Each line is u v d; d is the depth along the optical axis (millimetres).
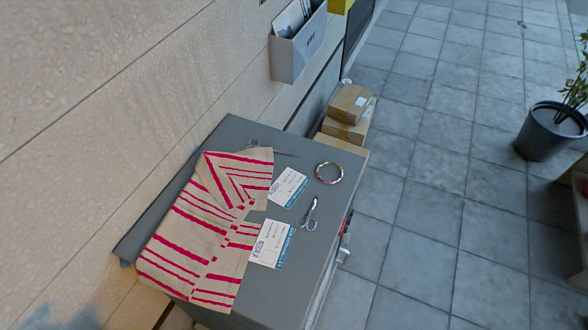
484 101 2081
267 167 780
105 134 546
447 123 1946
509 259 1411
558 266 1395
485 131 1908
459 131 1905
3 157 411
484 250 1435
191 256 634
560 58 2412
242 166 778
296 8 1089
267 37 991
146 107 614
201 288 597
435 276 1358
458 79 2225
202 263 625
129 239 659
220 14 735
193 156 800
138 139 621
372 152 1788
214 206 704
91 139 523
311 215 702
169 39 613
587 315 1264
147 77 592
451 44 2507
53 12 411
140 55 566
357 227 1496
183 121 734
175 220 679
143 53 571
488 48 2480
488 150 1814
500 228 1506
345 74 2237
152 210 702
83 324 642
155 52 591
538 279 1357
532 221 1532
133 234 666
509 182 1675
